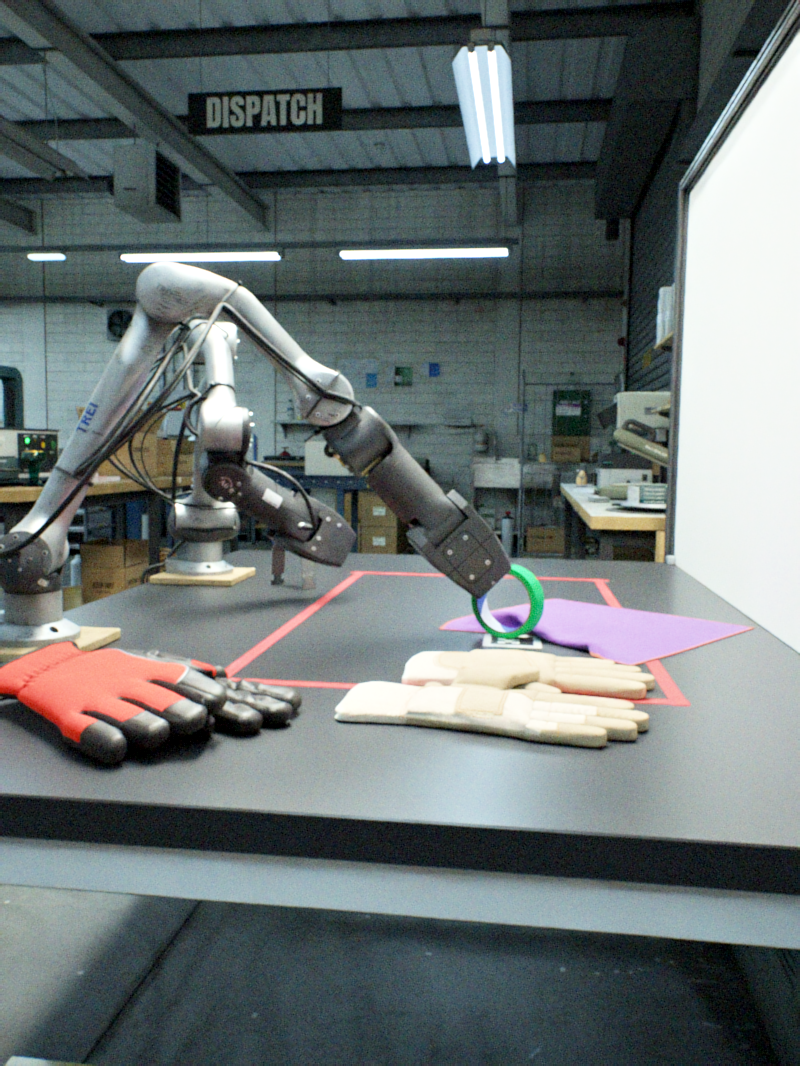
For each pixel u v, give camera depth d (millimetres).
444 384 9756
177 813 622
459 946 1877
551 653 1102
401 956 1838
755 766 715
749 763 722
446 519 1122
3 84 6987
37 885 652
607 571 1868
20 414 3513
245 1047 1556
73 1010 1653
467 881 610
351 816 607
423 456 9856
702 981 1769
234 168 8964
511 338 9610
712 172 1720
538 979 1766
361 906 621
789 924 584
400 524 7615
